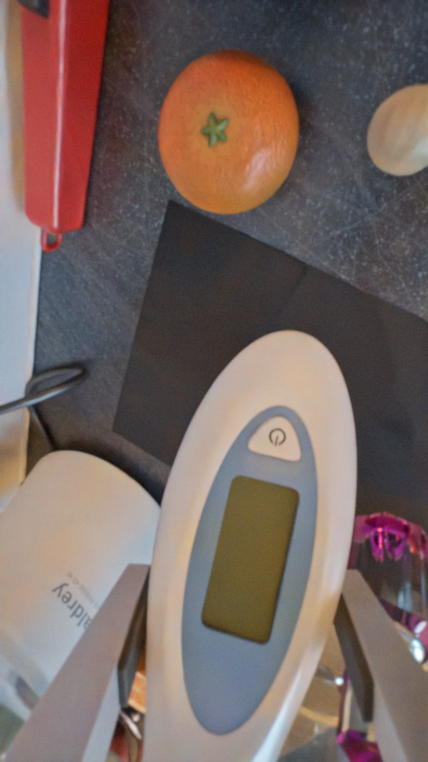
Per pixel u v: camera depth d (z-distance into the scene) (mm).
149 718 87
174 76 174
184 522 86
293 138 143
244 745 81
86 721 69
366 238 171
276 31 153
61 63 164
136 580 105
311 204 174
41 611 229
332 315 191
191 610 84
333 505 83
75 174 199
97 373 276
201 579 85
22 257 243
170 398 257
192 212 197
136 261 223
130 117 190
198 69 135
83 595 246
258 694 82
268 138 136
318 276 185
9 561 241
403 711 70
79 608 241
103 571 261
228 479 86
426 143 63
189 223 200
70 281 249
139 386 264
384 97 148
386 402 199
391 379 193
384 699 72
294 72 156
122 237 220
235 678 82
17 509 280
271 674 82
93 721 69
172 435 271
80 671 79
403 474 213
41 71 166
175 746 82
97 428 303
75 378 245
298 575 83
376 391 198
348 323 189
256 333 212
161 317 232
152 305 231
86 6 160
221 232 195
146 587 103
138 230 214
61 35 158
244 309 208
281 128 137
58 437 329
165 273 218
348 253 177
